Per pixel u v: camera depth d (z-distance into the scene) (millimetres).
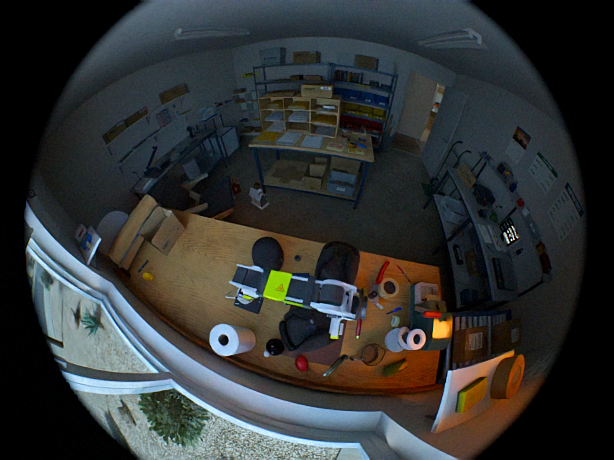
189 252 947
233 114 3349
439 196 2079
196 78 1839
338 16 741
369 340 678
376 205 2408
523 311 509
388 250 1970
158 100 1394
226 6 332
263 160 3106
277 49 1936
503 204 1070
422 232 2126
